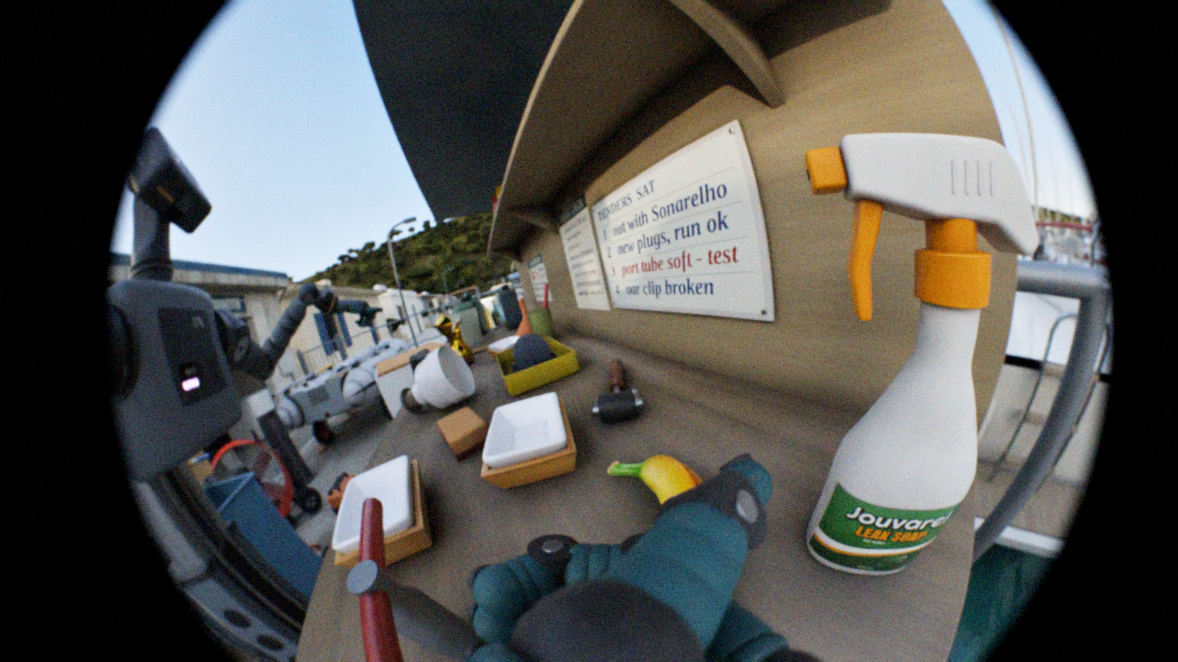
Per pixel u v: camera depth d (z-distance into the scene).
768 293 0.254
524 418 0.306
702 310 0.354
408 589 0.064
